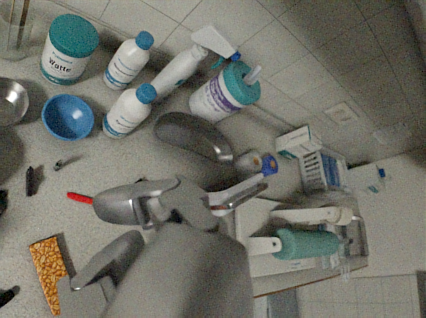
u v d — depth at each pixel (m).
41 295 0.331
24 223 0.348
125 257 0.136
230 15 0.502
